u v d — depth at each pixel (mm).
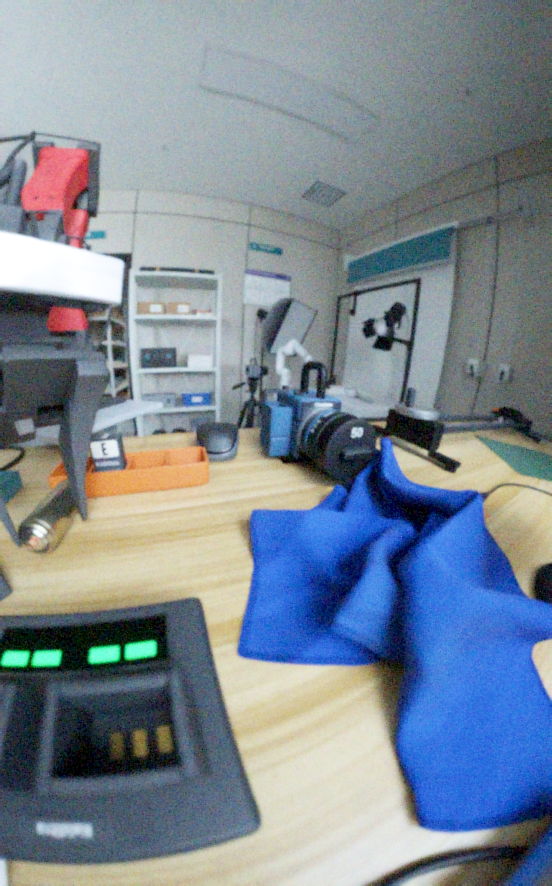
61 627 67
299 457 281
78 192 175
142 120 773
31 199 108
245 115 861
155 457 242
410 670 68
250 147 1182
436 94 484
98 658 61
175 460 253
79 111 534
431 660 63
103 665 60
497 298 1163
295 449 281
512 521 189
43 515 122
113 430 407
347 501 187
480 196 983
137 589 117
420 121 714
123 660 64
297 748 55
